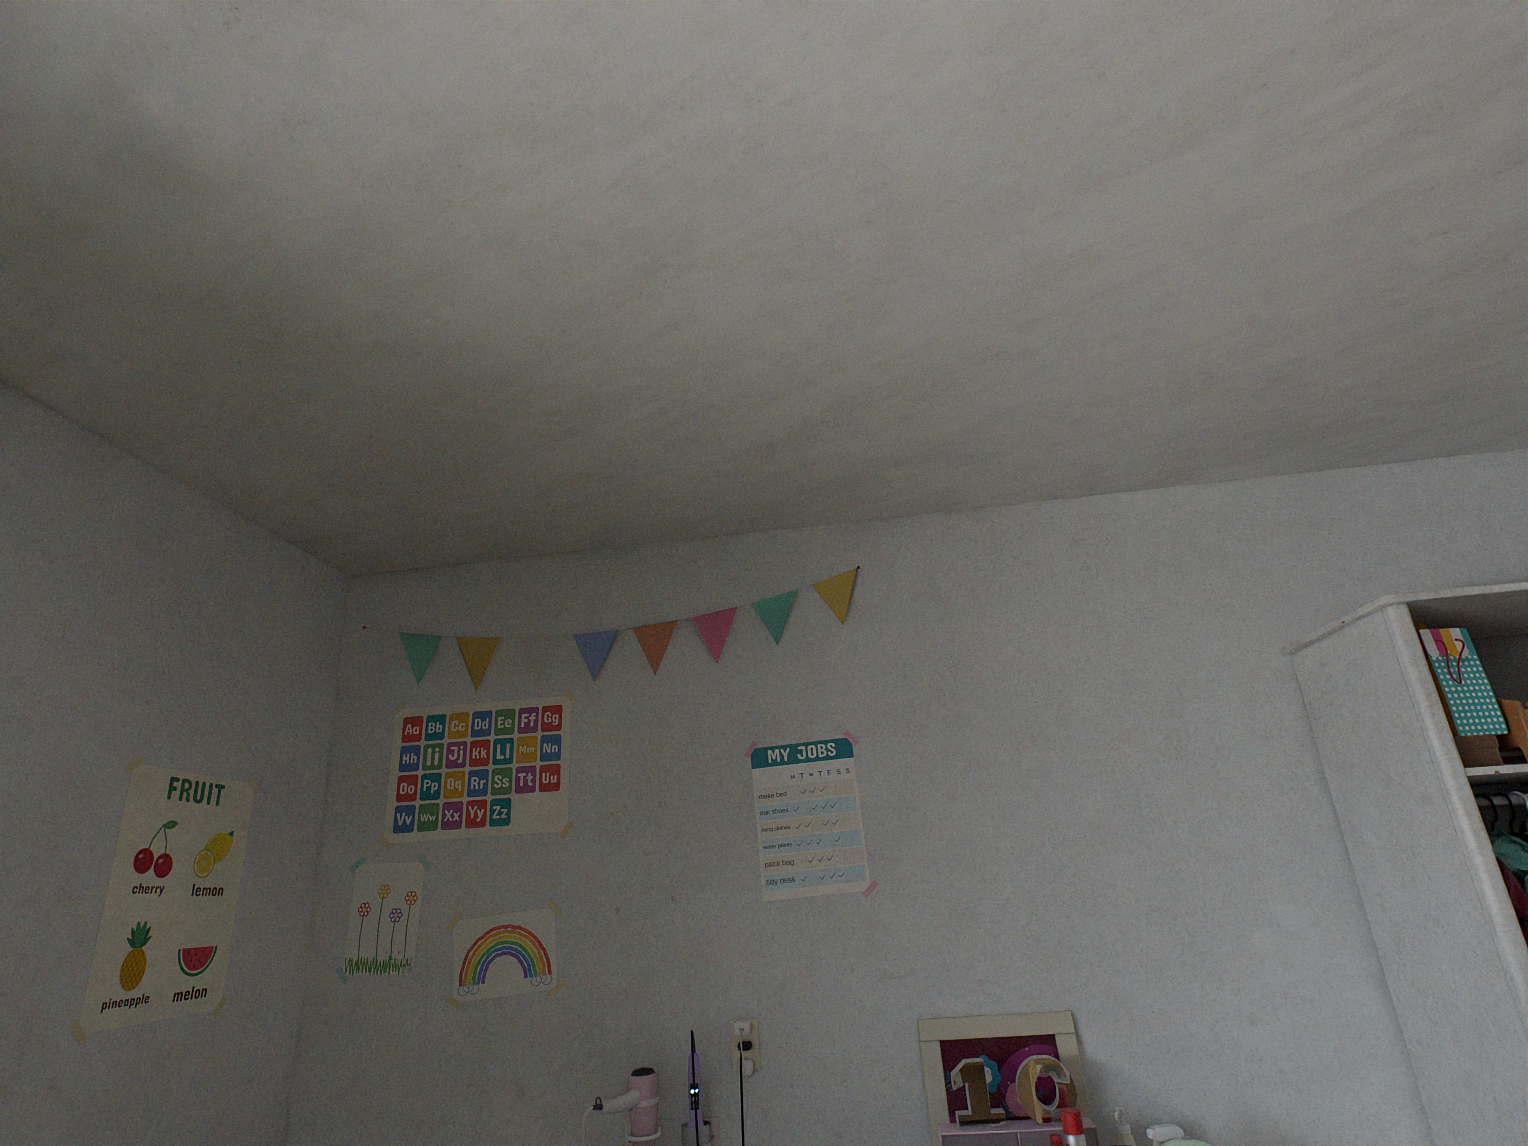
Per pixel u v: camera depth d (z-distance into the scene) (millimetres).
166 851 1986
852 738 2470
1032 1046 2155
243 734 2272
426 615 2749
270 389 1801
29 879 1666
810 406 2016
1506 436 2453
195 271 1463
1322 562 2493
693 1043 2210
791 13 1102
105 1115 1778
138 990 1879
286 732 2442
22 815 1664
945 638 2540
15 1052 1611
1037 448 2307
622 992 2316
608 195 1364
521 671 2651
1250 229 1550
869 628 2575
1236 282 1692
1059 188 1420
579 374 1825
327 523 2436
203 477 2136
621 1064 2259
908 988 2243
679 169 1325
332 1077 2327
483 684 2651
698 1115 2153
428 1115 2270
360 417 1926
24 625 1706
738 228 1452
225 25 1069
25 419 1755
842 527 2693
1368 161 1418
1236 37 1184
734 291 1605
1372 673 2034
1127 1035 2156
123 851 1875
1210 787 2325
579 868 2436
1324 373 2047
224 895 2149
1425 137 1380
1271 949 2184
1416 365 2045
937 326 1755
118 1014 1827
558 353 1750
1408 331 1904
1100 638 2490
